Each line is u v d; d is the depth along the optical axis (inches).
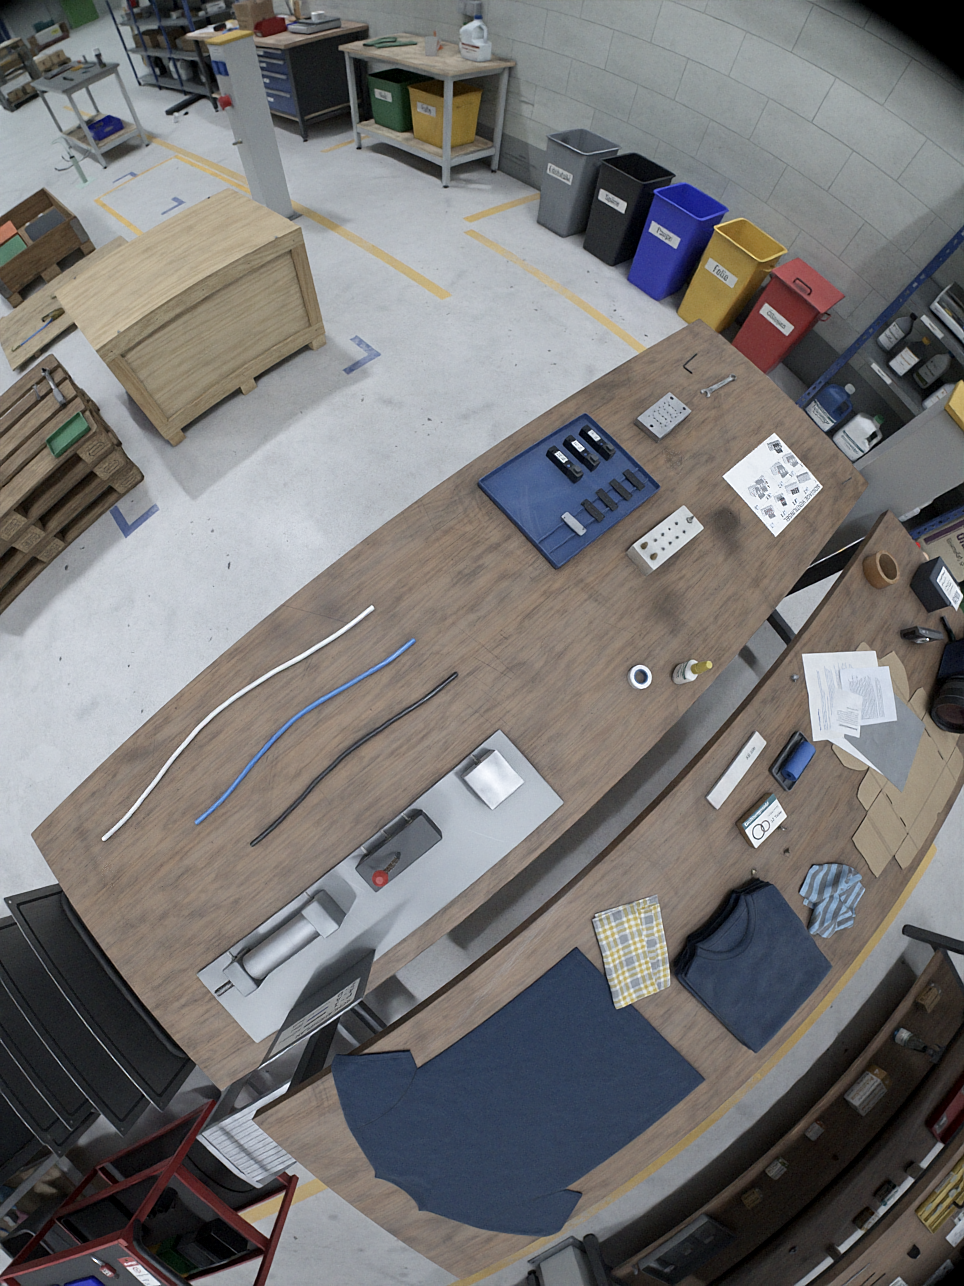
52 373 66.64
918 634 36.16
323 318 86.84
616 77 58.10
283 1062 61.60
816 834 34.88
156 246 58.33
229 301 63.28
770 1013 29.92
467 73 67.05
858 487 41.51
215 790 35.48
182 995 32.25
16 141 125.56
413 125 87.83
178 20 82.86
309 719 36.58
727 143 56.51
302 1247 53.23
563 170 76.37
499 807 35.11
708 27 38.19
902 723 36.55
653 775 70.54
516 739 36.42
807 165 49.26
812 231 58.99
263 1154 42.00
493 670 37.37
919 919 64.68
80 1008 35.89
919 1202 24.83
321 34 72.30
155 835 34.71
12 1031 35.22
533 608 38.30
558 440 41.14
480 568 38.88
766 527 40.13
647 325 87.81
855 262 56.96
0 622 74.39
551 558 38.19
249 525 77.59
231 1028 31.84
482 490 40.01
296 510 78.09
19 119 135.66
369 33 77.42
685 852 34.79
